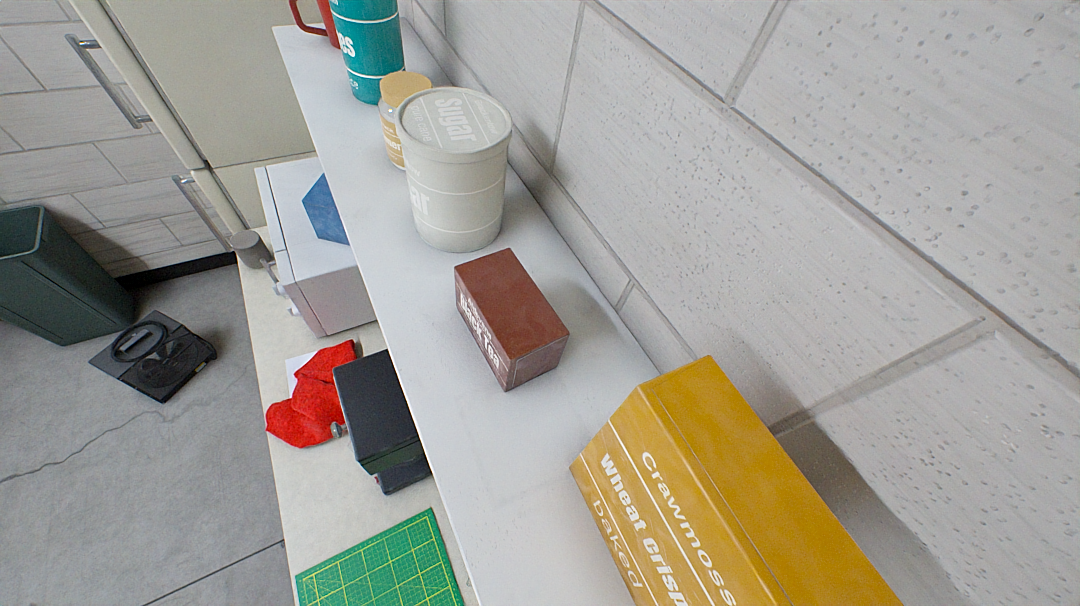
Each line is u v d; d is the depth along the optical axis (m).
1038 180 0.180
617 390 0.459
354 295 1.087
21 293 1.691
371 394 0.767
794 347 0.311
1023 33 0.171
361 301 1.118
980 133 0.190
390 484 0.947
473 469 0.395
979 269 0.205
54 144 1.602
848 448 0.298
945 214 0.210
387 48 0.648
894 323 0.246
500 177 0.482
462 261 0.540
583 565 0.360
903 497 0.275
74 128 1.591
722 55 0.288
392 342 0.462
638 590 0.330
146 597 1.506
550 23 0.452
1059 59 0.165
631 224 0.438
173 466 1.751
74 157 1.660
